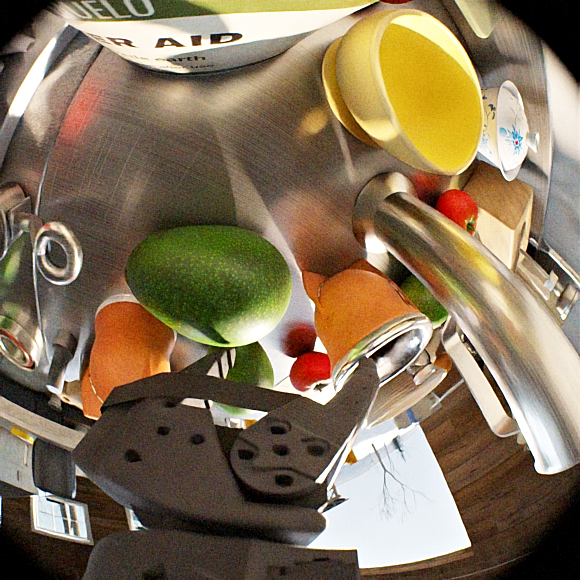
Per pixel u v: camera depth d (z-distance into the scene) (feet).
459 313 0.314
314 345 0.878
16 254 0.282
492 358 0.230
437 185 0.537
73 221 0.337
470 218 0.475
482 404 0.313
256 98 0.312
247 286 0.348
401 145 0.273
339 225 0.559
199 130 0.330
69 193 0.293
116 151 0.292
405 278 0.782
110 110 0.224
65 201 0.298
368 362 0.316
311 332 0.816
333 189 0.489
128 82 0.198
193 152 0.357
